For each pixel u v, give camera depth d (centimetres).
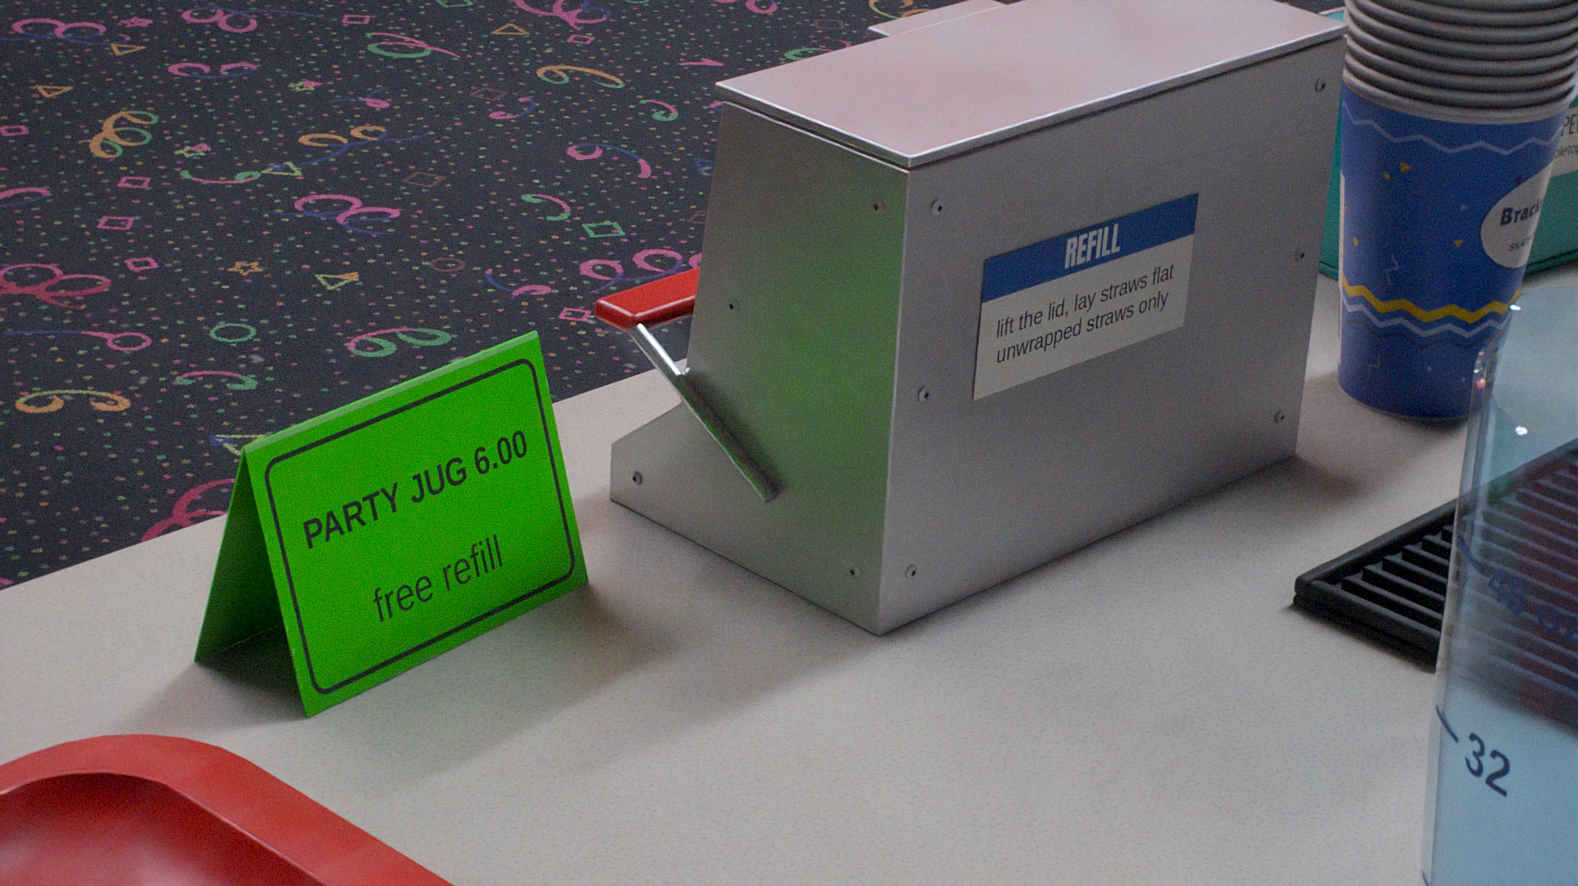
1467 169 123.0
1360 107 124.4
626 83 468.2
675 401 126.8
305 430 103.3
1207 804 101.5
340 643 104.5
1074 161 109.2
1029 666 109.0
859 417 108.1
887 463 107.7
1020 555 114.6
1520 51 120.8
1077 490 115.7
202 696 104.6
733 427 112.8
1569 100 123.4
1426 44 121.1
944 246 105.9
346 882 91.6
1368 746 105.3
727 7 502.6
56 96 451.7
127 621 108.8
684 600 112.0
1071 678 108.4
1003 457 111.9
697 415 113.0
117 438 354.2
